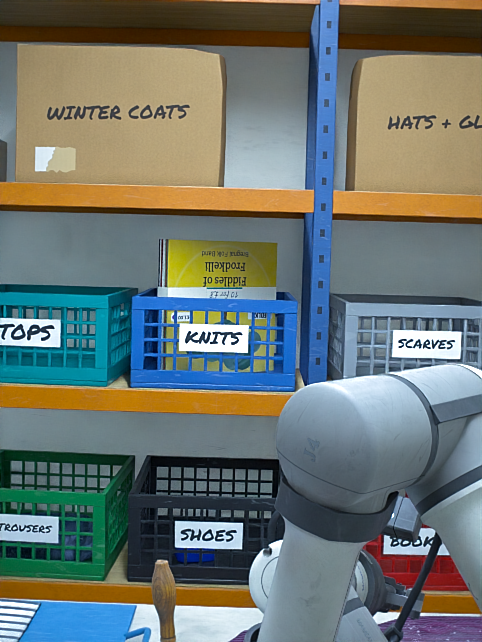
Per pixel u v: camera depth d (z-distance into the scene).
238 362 2.256
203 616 1.257
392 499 0.591
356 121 2.043
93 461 2.472
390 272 2.482
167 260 2.118
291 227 2.478
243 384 2.063
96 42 2.420
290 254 2.483
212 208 2.010
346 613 0.701
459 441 0.601
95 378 2.061
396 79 2.026
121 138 2.037
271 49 2.444
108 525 2.152
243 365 2.266
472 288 2.482
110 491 2.138
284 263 2.485
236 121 2.459
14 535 2.095
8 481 2.488
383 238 2.476
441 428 0.585
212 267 2.188
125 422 2.524
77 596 2.078
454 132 2.025
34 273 2.497
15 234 2.490
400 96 2.027
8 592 2.080
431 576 2.089
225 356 2.062
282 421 0.572
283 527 2.088
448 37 2.403
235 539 2.088
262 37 2.410
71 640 1.142
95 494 2.080
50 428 2.528
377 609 0.840
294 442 0.558
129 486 2.443
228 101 2.456
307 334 2.440
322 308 2.024
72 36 2.418
